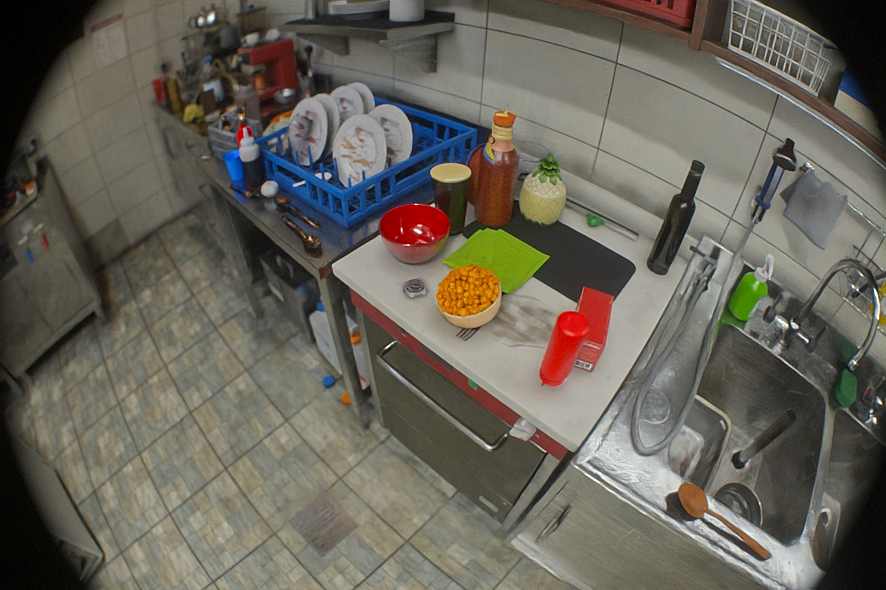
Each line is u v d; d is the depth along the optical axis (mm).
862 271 489
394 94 1400
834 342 699
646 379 703
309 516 1261
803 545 437
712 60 657
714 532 497
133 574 939
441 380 883
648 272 910
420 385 975
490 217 970
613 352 745
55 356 1558
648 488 566
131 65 1577
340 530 1240
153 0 1412
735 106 681
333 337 1124
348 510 1295
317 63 1585
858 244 582
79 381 1485
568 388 689
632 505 545
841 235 614
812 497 502
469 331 768
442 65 1185
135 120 1814
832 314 709
